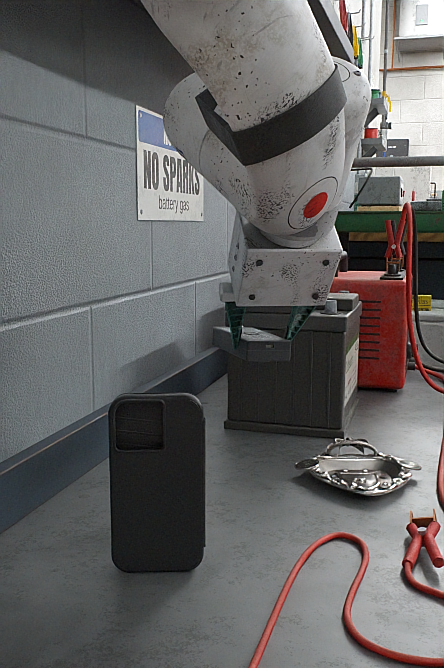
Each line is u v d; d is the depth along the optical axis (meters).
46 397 0.793
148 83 1.025
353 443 0.853
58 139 0.791
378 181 2.343
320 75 0.394
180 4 0.363
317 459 0.846
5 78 0.690
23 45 0.717
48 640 0.499
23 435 0.752
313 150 0.419
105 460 0.879
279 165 0.413
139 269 1.027
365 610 0.539
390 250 1.238
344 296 1.027
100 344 0.917
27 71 0.726
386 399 1.190
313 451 0.917
